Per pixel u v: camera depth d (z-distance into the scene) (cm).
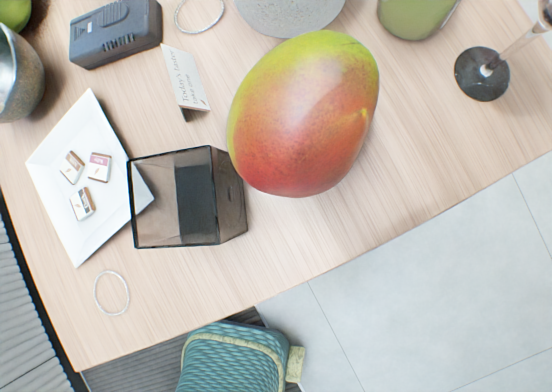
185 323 30.0
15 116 29.5
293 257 27.4
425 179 24.8
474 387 93.3
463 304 94.6
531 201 88.9
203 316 29.5
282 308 109.1
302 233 27.2
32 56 28.9
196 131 29.4
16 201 35.7
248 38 28.1
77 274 33.2
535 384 88.4
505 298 91.1
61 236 31.5
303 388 107.6
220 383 75.4
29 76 28.3
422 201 24.9
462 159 24.0
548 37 86.1
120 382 126.8
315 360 106.5
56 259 34.0
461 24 23.6
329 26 26.4
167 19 30.1
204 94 29.0
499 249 91.7
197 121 29.3
